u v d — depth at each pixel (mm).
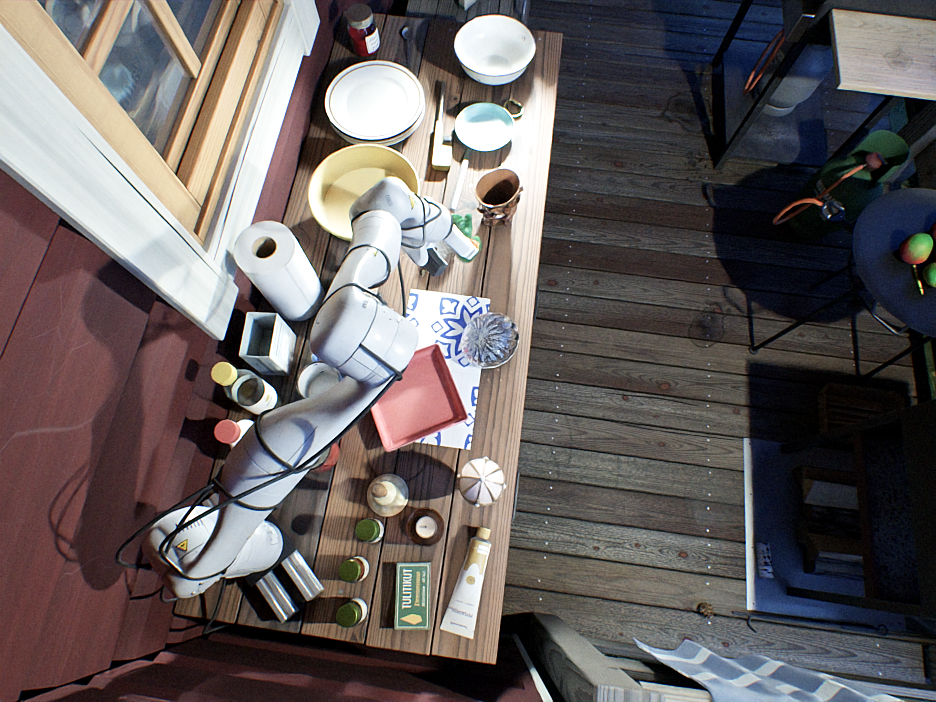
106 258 750
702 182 2421
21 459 650
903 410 1454
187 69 957
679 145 2482
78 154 652
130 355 828
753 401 2096
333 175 1299
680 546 1926
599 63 2638
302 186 1352
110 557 840
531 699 1056
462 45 1447
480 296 1274
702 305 2226
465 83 1458
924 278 1543
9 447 631
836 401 2092
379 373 620
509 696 1061
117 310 786
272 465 662
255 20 1085
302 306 1179
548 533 1940
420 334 1224
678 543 1929
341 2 1529
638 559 1912
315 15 1308
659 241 2321
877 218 1632
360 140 1348
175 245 872
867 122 2081
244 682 911
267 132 1147
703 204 2382
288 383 1189
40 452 678
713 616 1854
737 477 2003
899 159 1952
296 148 1355
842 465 2015
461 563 1071
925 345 2170
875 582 1480
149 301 857
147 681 843
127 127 769
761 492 1984
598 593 1877
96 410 769
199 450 1073
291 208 1332
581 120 2527
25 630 687
